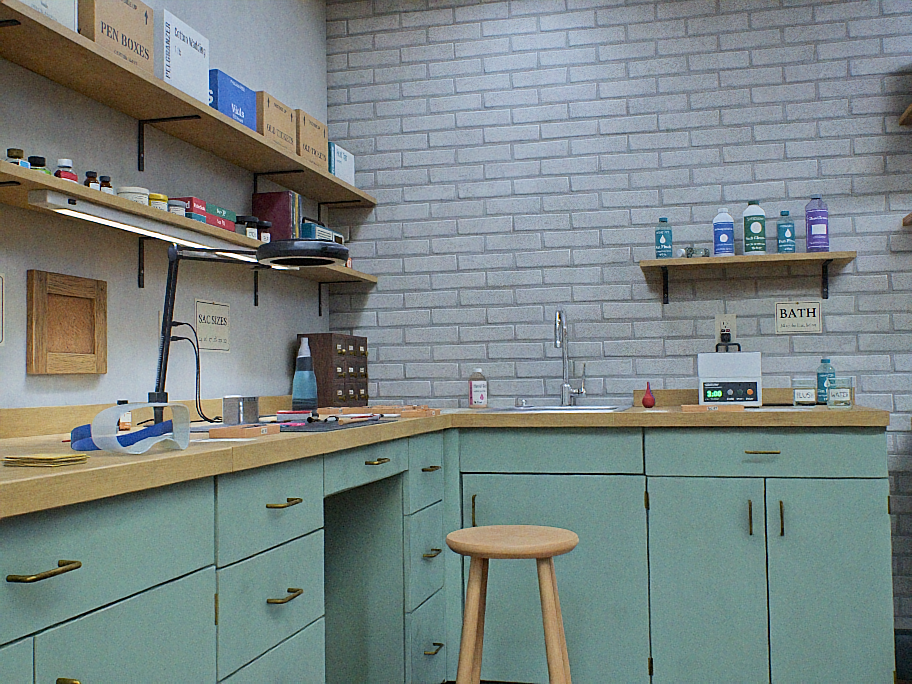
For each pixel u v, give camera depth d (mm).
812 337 3282
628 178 3455
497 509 2926
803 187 3305
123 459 1327
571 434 2882
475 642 2342
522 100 3559
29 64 2021
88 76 2105
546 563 2158
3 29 1821
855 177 3269
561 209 3509
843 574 2681
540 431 2905
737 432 2764
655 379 3405
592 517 2856
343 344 3379
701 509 2780
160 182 2559
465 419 2930
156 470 1335
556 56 3534
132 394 2408
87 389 2231
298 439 1811
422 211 3636
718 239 3262
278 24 3322
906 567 3185
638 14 3466
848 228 3267
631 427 2839
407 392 3625
